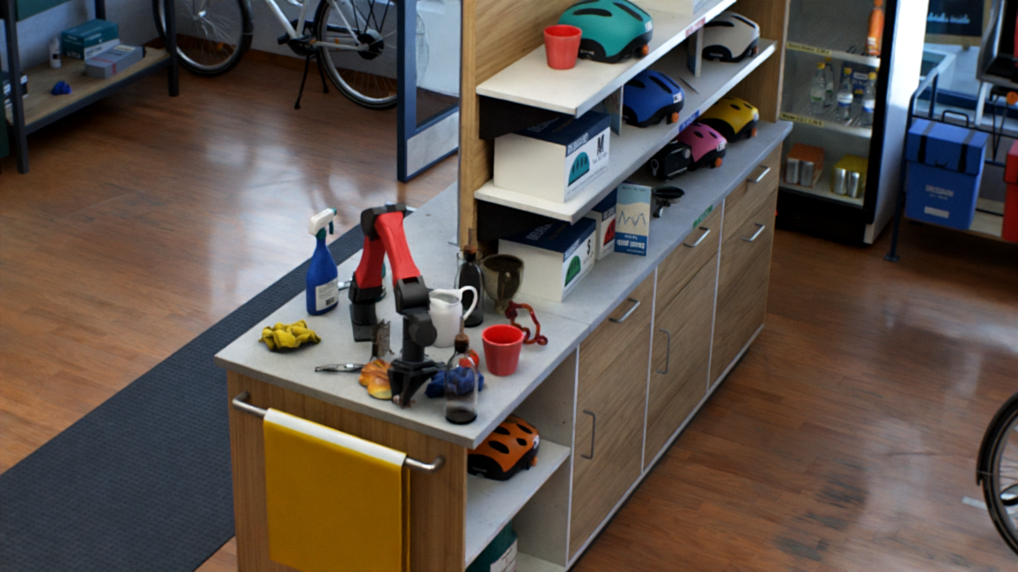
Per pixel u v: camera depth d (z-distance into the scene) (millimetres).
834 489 5490
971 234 7275
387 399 4206
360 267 4426
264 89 8752
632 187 4872
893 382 6118
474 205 4632
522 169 4573
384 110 8497
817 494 5463
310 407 4297
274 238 7146
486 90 4469
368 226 4238
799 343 6376
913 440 5762
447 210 5222
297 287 6735
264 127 8276
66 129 8237
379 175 7758
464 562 4239
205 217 7328
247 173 7764
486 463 4584
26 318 6481
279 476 4332
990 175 7264
